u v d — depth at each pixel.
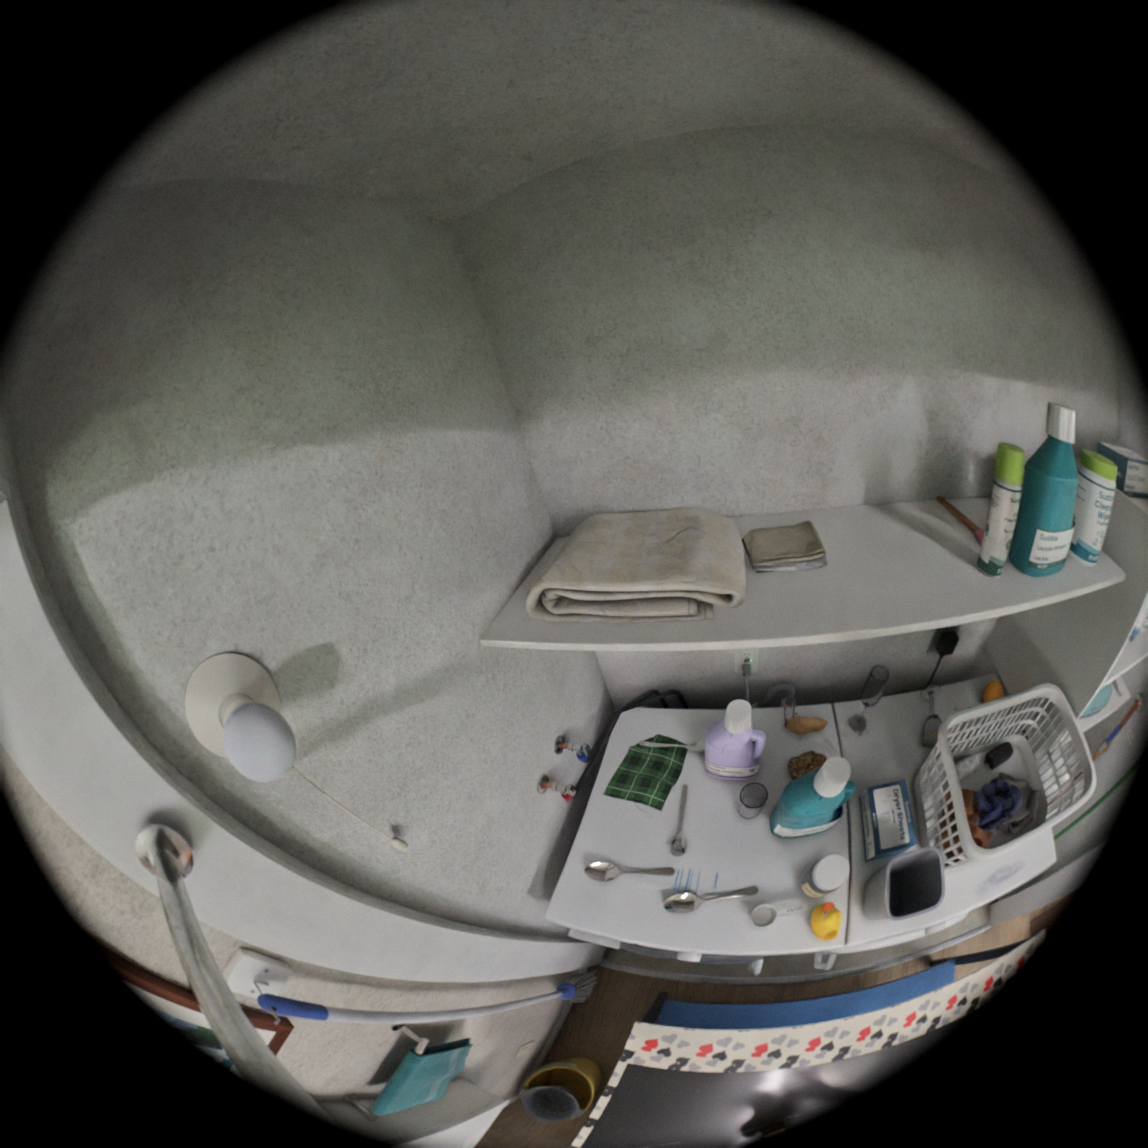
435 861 0.401
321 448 0.340
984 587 0.256
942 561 0.343
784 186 0.286
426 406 0.507
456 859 0.440
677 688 1.062
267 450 0.274
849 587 0.403
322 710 0.314
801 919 0.327
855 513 0.557
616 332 0.590
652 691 1.042
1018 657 0.356
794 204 0.304
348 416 0.374
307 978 0.120
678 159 0.324
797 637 0.373
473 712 0.556
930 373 0.361
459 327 0.579
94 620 0.091
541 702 0.766
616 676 1.125
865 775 0.534
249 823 0.187
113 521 0.115
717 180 0.331
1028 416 0.230
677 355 0.577
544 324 0.622
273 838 0.204
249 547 0.258
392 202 0.358
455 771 0.492
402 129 0.177
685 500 0.736
